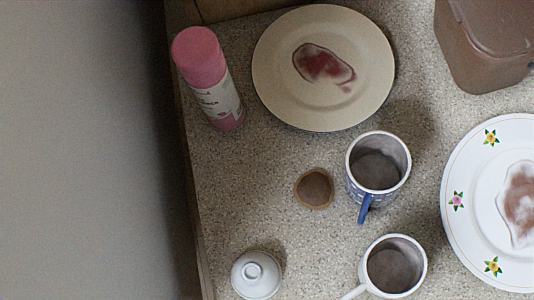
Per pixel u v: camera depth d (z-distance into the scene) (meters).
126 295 0.595
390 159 0.805
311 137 0.838
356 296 0.737
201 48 0.657
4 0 0.425
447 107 0.831
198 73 0.666
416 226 0.783
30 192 0.422
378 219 0.792
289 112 0.835
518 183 0.777
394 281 0.756
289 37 0.877
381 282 0.758
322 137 0.837
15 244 0.378
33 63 0.471
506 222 0.763
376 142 0.765
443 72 0.849
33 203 0.423
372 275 0.762
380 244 0.749
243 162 0.837
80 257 0.495
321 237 0.793
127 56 0.805
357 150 0.771
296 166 0.827
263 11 0.911
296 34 0.879
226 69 0.713
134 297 0.620
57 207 0.469
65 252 0.464
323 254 0.785
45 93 0.488
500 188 0.779
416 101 0.839
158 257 0.760
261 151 0.839
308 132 0.841
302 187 0.807
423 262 0.683
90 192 0.557
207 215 0.818
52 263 0.433
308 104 0.845
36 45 0.483
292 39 0.879
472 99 0.831
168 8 1.995
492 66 0.711
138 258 0.670
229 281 0.786
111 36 0.738
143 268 0.680
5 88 0.409
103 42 0.697
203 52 0.655
